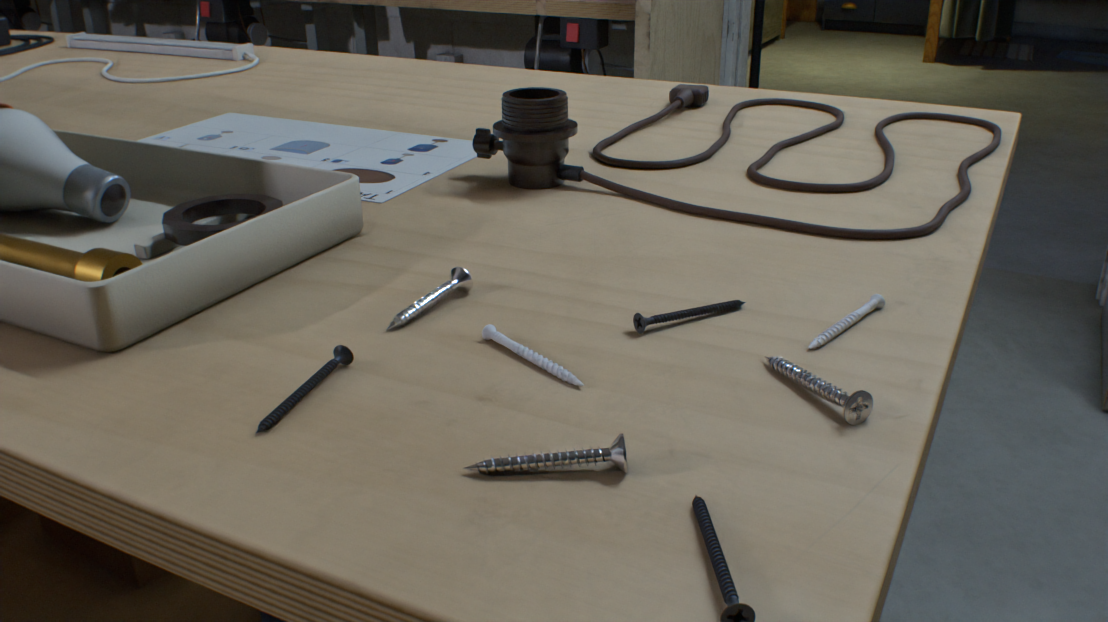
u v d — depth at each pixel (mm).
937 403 328
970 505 1685
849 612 233
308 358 360
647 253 457
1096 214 3111
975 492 1720
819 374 344
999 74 5288
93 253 387
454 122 705
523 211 516
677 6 2216
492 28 2962
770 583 243
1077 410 1975
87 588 1065
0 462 309
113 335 361
